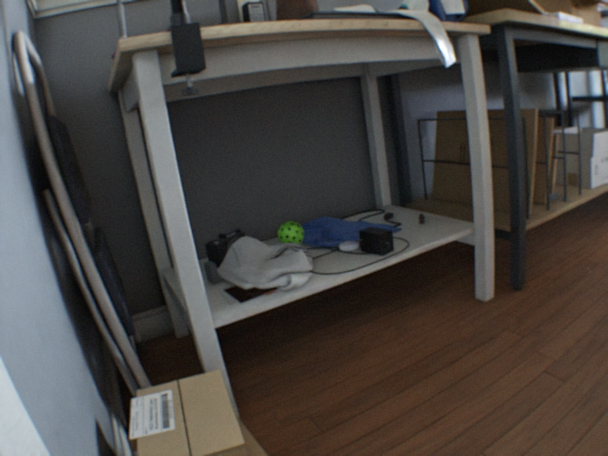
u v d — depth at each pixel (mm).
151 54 647
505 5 982
